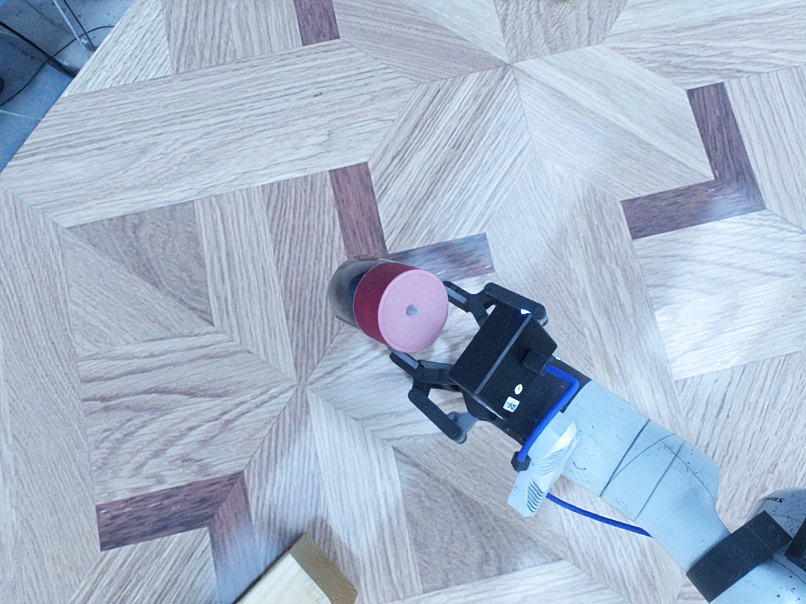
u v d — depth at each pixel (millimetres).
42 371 661
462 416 465
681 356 659
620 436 392
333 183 698
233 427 649
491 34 731
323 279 678
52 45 1514
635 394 652
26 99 1455
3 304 675
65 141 710
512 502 405
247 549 626
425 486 636
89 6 1533
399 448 644
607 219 688
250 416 651
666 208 690
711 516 354
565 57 725
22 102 1454
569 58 724
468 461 641
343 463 641
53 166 704
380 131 709
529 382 391
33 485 640
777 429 644
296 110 715
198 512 633
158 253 685
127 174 702
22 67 1470
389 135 708
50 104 1452
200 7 740
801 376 654
